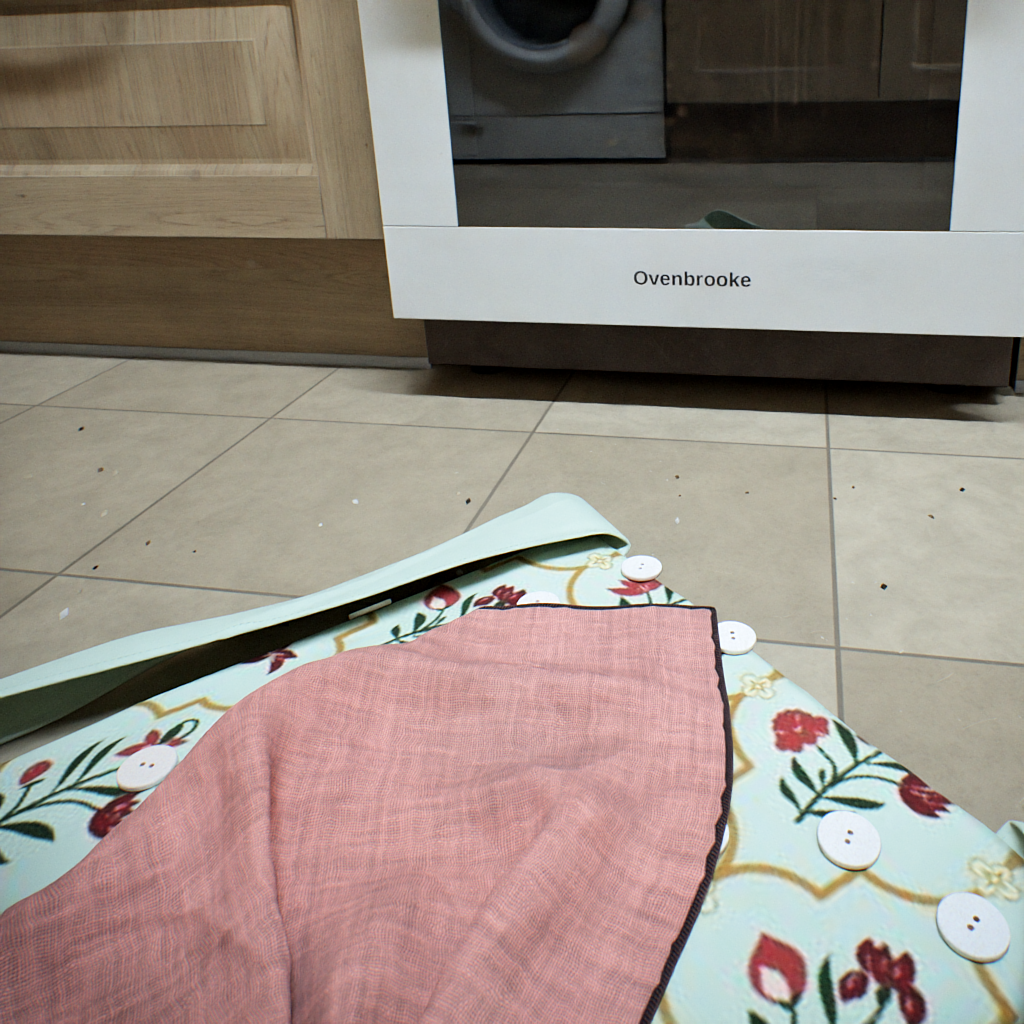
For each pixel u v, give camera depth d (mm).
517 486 687
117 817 385
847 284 727
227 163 845
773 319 747
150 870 344
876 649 496
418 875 346
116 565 600
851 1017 298
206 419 827
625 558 564
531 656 472
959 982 309
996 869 350
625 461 721
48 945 319
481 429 788
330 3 772
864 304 729
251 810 348
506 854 359
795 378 823
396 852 361
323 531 633
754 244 731
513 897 318
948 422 772
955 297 714
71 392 902
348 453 750
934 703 455
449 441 766
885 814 375
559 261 767
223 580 579
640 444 749
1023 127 667
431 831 368
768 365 824
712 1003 304
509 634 490
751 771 399
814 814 376
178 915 334
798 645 501
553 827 342
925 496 653
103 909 332
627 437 763
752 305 747
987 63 659
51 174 876
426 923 324
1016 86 660
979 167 681
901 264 714
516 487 685
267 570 588
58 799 395
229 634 471
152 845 350
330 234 839
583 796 357
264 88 810
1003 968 314
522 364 870
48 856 367
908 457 712
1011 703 454
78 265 979
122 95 837
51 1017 305
